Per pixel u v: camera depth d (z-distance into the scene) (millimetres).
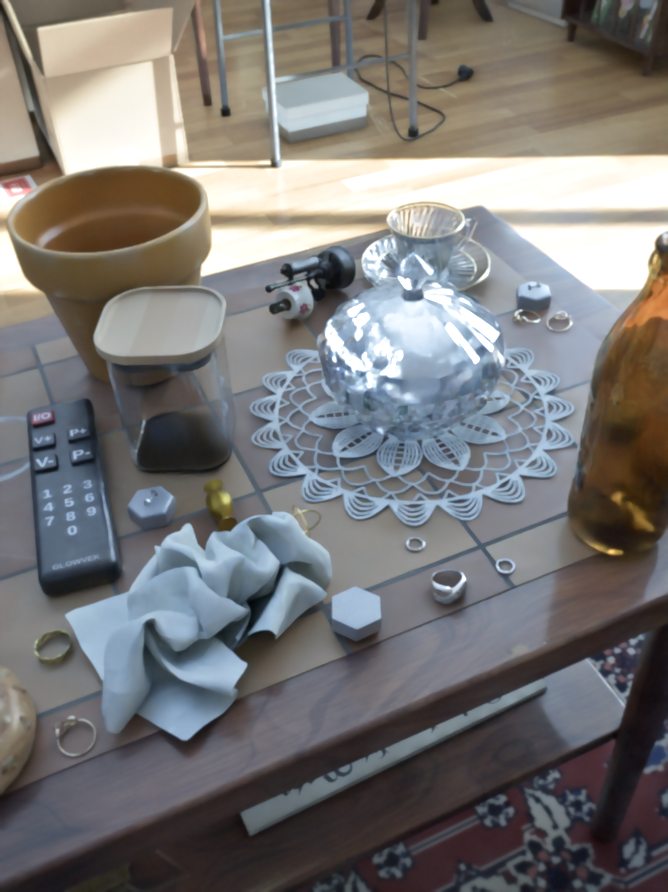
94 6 2280
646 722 746
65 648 502
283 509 578
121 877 702
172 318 570
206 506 583
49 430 618
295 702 471
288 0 3255
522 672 493
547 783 953
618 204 1955
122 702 448
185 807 432
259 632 505
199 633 467
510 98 2448
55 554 530
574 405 646
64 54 1900
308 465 609
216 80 2648
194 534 519
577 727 797
